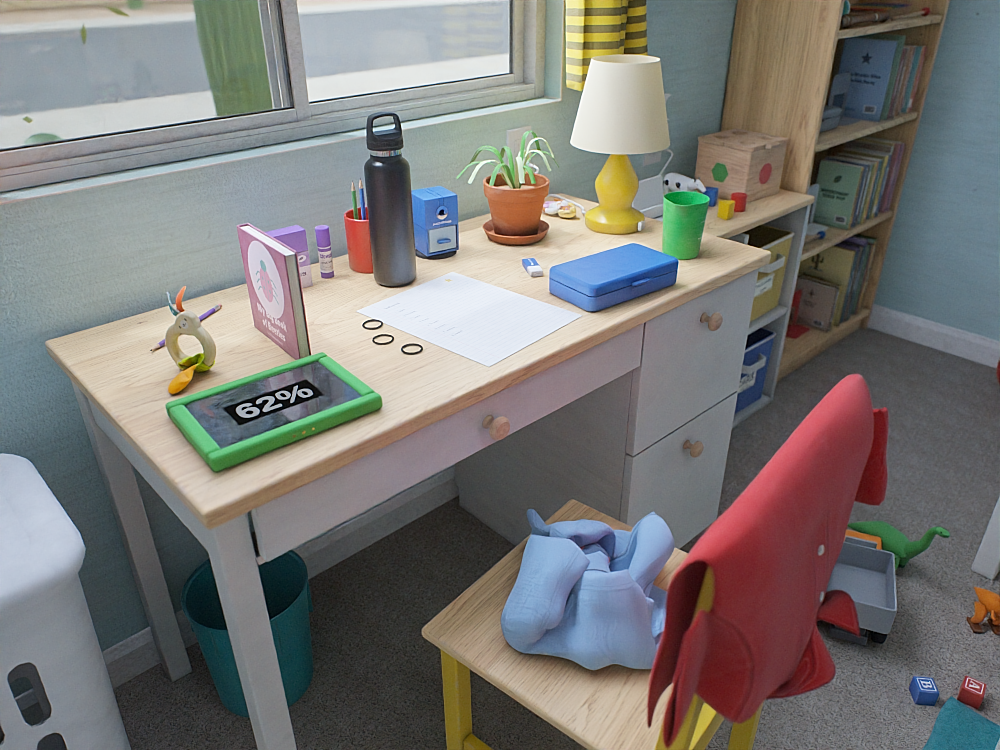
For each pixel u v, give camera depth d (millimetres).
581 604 969
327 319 1183
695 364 1408
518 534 1736
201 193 1224
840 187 2322
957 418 2220
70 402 1201
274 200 1314
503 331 1140
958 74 2291
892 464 2028
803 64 1924
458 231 1405
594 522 1081
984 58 2230
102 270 1163
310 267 1285
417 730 1351
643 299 1242
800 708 1385
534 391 1105
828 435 808
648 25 1803
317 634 1540
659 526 1063
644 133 1399
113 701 1064
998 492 1922
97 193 1120
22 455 1180
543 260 1397
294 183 1329
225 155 1267
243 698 1343
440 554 1740
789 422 2207
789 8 1904
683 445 1493
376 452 933
